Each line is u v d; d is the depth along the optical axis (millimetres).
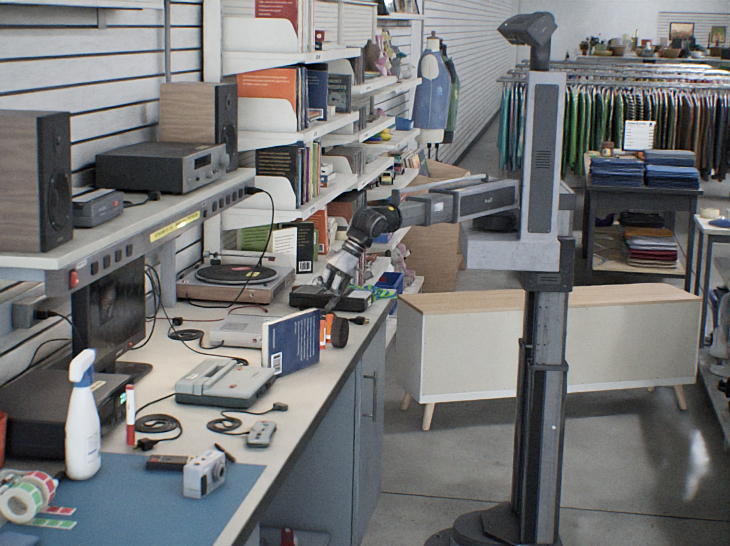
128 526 2259
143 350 3453
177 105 3670
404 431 5441
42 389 2768
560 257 3712
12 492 2247
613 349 5658
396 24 9201
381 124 6169
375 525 4419
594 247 8910
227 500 2393
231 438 2751
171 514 2319
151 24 3791
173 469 2537
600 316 5602
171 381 3168
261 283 4073
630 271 8158
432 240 8116
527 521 3906
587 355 5622
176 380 3177
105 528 2248
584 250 9581
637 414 5766
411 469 4981
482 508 4600
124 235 2741
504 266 3687
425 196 3511
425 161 8666
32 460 2584
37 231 2427
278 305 4036
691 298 5731
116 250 2691
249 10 4768
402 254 7819
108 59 3451
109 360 3108
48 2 2700
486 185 3723
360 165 5795
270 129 4375
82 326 2952
